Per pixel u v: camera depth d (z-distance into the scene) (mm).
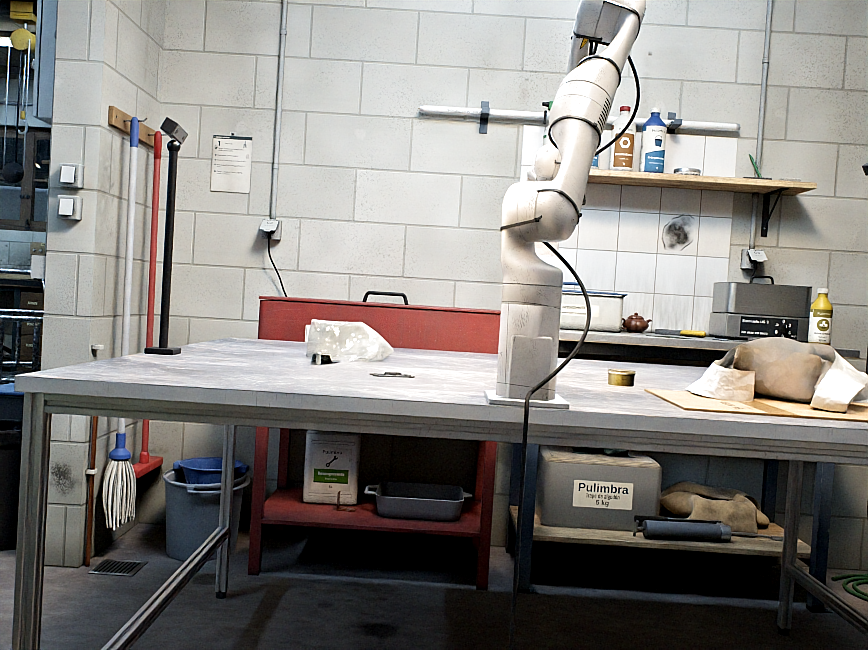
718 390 1515
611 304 2942
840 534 3247
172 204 1796
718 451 1262
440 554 3120
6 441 2822
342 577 2799
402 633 2363
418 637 2342
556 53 3206
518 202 1283
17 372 5512
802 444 1261
